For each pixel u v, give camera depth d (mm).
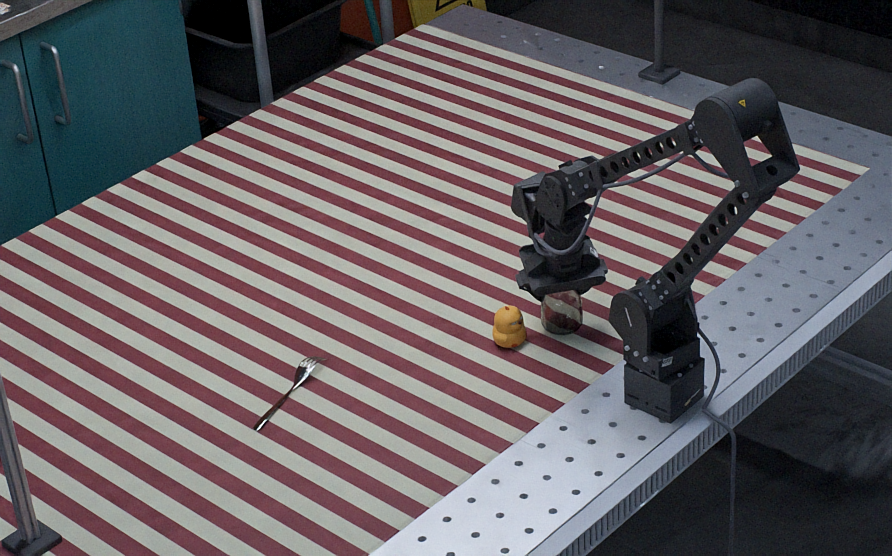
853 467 3536
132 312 2870
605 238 2965
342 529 2384
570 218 2572
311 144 3315
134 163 3706
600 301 2806
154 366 2736
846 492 3473
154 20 3622
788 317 2736
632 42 5249
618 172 2433
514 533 2355
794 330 2707
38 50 3423
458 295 2848
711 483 3524
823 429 3645
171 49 3683
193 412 2629
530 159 3211
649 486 2453
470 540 2349
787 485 3504
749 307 2766
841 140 3196
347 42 4071
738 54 5136
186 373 2715
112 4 3525
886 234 2919
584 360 2675
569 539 2342
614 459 2472
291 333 2788
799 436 3631
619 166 2427
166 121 3737
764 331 2709
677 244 2934
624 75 3473
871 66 5012
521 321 2698
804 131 3238
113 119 3624
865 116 4769
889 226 2939
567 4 5509
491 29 3693
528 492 2424
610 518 2399
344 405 2619
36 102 3459
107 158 3645
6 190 3473
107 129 3620
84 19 3484
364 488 2454
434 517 2393
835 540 3358
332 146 3303
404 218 3064
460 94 3448
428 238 3002
